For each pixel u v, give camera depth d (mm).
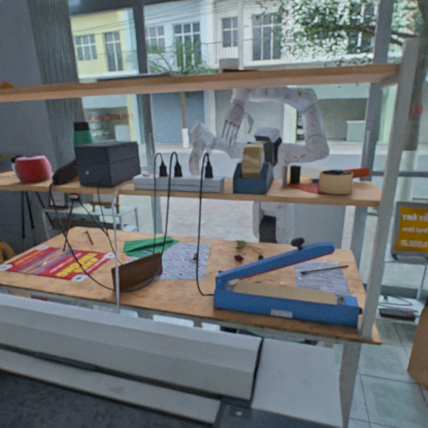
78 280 1141
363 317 803
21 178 1016
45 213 2933
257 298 912
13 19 2500
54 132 2732
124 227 2678
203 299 1006
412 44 586
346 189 764
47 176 1054
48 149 2813
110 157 897
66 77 2526
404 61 598
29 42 2526
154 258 1126
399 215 1903
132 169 1018
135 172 1037
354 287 1047
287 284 1080
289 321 886
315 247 830
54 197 2646
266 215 1747
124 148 964
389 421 1444
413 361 1673
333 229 2687
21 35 2526
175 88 881
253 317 909
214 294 947
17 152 2922
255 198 798
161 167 869
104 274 1184
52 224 2654
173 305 978
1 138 2922
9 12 2490
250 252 1341
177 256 1320
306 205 2705
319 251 830
